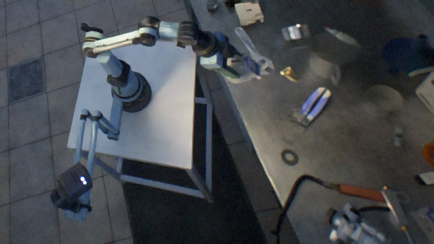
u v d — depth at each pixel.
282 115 1.296
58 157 2.384
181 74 1.534
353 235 1.041
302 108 1.279
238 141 2.095
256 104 1.337
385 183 1.137
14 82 2.796
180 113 1.456
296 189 1.172
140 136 1.462
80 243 2.104
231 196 1.977
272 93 1.340
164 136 1.432
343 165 1.182
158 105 1.500
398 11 1.357
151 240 1.998
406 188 1.121
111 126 1.318
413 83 1.237
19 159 2.468
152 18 1.003
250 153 2.049
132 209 2.095
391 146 1.174
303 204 1.164
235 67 1.062
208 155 1.981
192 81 1.505
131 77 1.416
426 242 1.062
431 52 1.234
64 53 2.778
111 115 1.452
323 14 1.427
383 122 1.208
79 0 2.998
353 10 1.402
